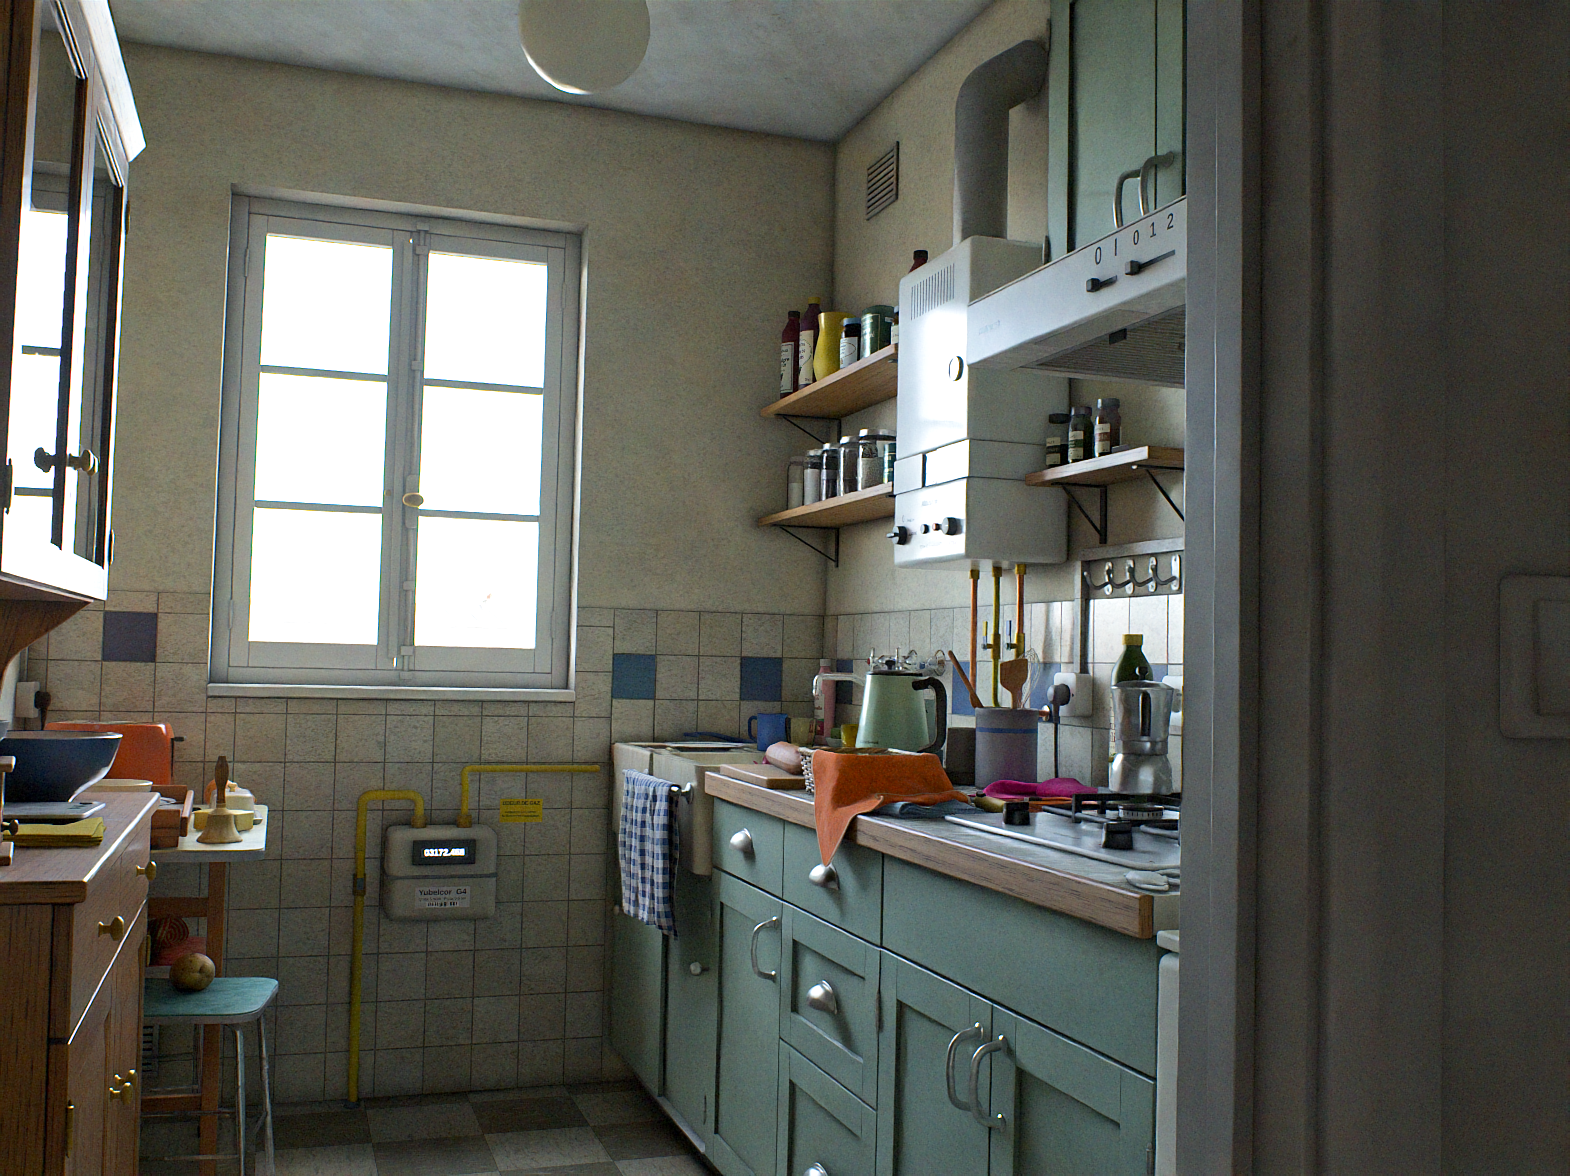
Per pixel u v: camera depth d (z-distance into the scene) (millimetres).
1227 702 717
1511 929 716
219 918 2929
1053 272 1961
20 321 1556
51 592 1993
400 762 3628
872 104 3796
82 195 1958
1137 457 2344
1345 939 668
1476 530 718
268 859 3516
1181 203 1681
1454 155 723
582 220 3841
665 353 3903
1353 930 668
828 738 3687
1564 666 715
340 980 3559
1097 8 2161
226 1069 3464
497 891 3693
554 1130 3366
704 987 3031
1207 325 765
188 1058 3437
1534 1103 717
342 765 3581
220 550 3606
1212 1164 713
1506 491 725
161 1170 3025
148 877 2201
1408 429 686
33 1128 1497
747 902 2729
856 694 3768
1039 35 2978
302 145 3612
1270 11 723
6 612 2363
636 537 3857
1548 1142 719
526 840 3723
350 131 3652
